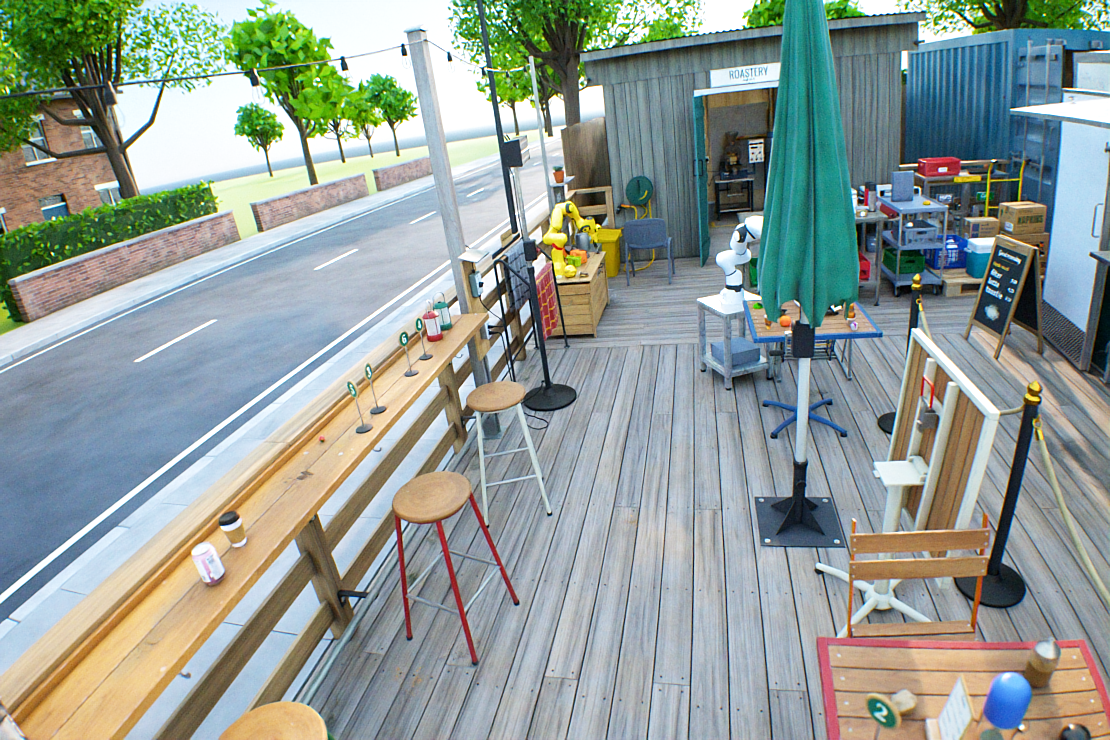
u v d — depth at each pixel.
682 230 7.920
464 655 2.533
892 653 1.420
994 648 1.360
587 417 4.341
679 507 3.255
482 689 2.360
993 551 2.321
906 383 2.355
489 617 2.718
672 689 2.235
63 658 1.372
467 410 4.236
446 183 3.615
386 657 2.574
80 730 1.199
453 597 2.868
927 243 5.401
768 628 2.426
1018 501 2.819
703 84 7.150
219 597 1.600
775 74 6.897
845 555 2.728
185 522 1.882
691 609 2.591
